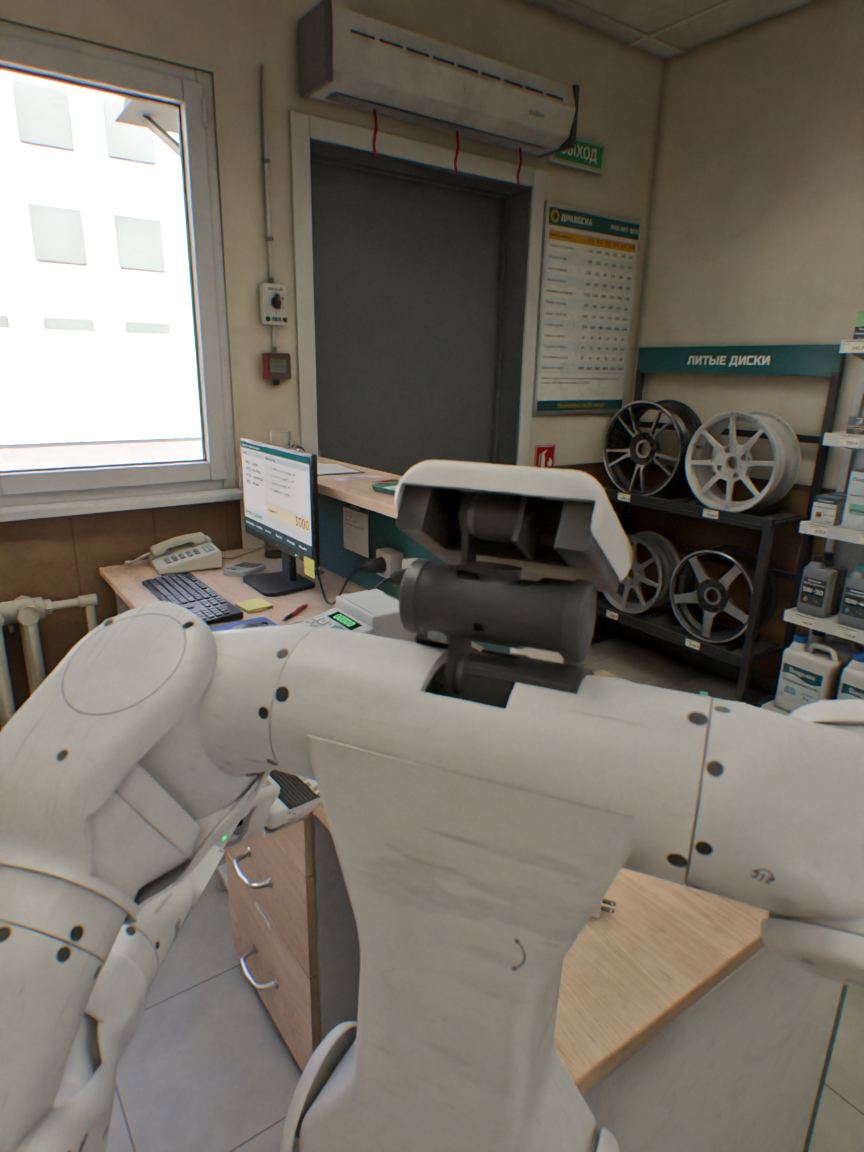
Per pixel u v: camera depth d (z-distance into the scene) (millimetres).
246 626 1666
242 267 2315
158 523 2364
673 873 358
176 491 2382
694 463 3022
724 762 342
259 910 1461
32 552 2165
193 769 458
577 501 370
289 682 435
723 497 3064
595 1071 669
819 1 2618
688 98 3089
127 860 417
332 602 1974
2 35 1815
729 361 3066
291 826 1226
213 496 2384
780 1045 969
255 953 1538
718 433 3056
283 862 1291
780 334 2922
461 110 2438
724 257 3067
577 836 364
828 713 386
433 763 393
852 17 2541
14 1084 351
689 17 2764
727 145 2981
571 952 800
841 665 2620
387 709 407
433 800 396
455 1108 420
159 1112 1368
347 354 2781
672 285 3293
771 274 2915
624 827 353
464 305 3042
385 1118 443
